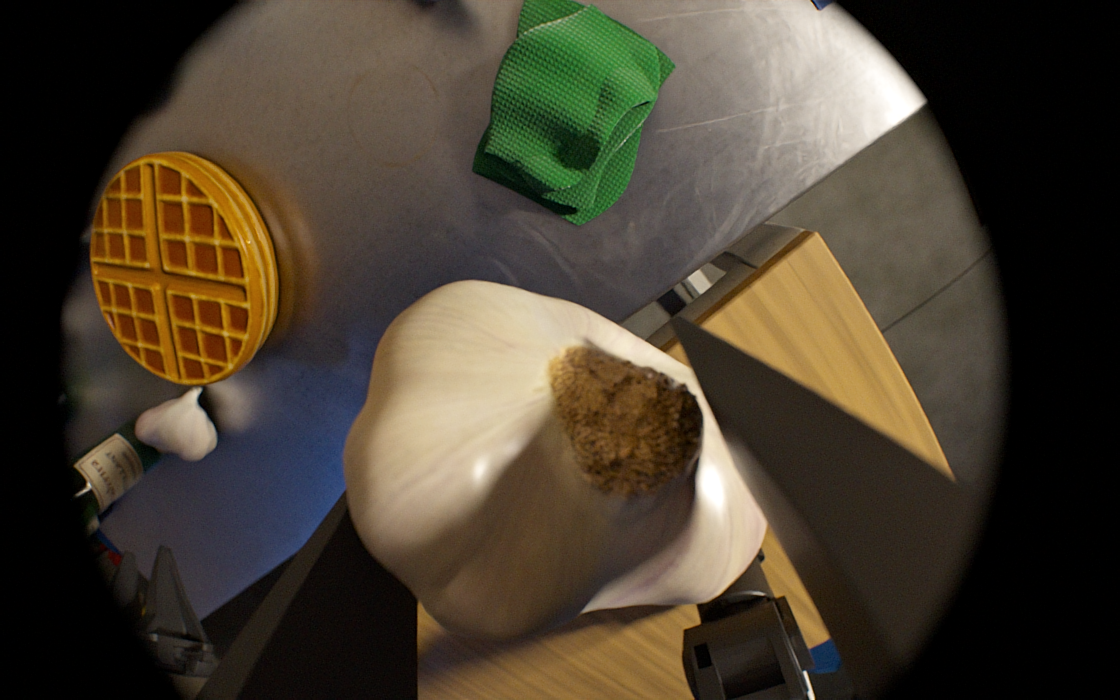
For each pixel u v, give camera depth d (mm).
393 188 268
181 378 302
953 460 1252
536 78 211
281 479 384
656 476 52
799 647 229
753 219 254
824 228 1023
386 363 58
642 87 211
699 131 237
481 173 257
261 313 278
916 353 1124
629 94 206
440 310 59
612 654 422
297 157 264
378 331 311
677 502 55
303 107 250
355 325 311
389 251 285
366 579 63
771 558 347
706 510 56
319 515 398
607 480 51
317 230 284
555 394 54
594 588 56
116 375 359
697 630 268
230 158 267
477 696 485
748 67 219
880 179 954
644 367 61
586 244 271
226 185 260
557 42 200
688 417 55
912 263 1025
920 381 1157
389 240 282
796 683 205
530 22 216
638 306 284
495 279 286
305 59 238
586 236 269
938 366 1131
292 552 428
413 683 63
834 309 257
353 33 230
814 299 256
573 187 244
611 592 60
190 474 399
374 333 312
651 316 1169
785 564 349
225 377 298
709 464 58
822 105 221
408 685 62
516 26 223
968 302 1040
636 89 208
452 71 236
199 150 266
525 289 287
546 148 231
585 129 215
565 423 53
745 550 58
